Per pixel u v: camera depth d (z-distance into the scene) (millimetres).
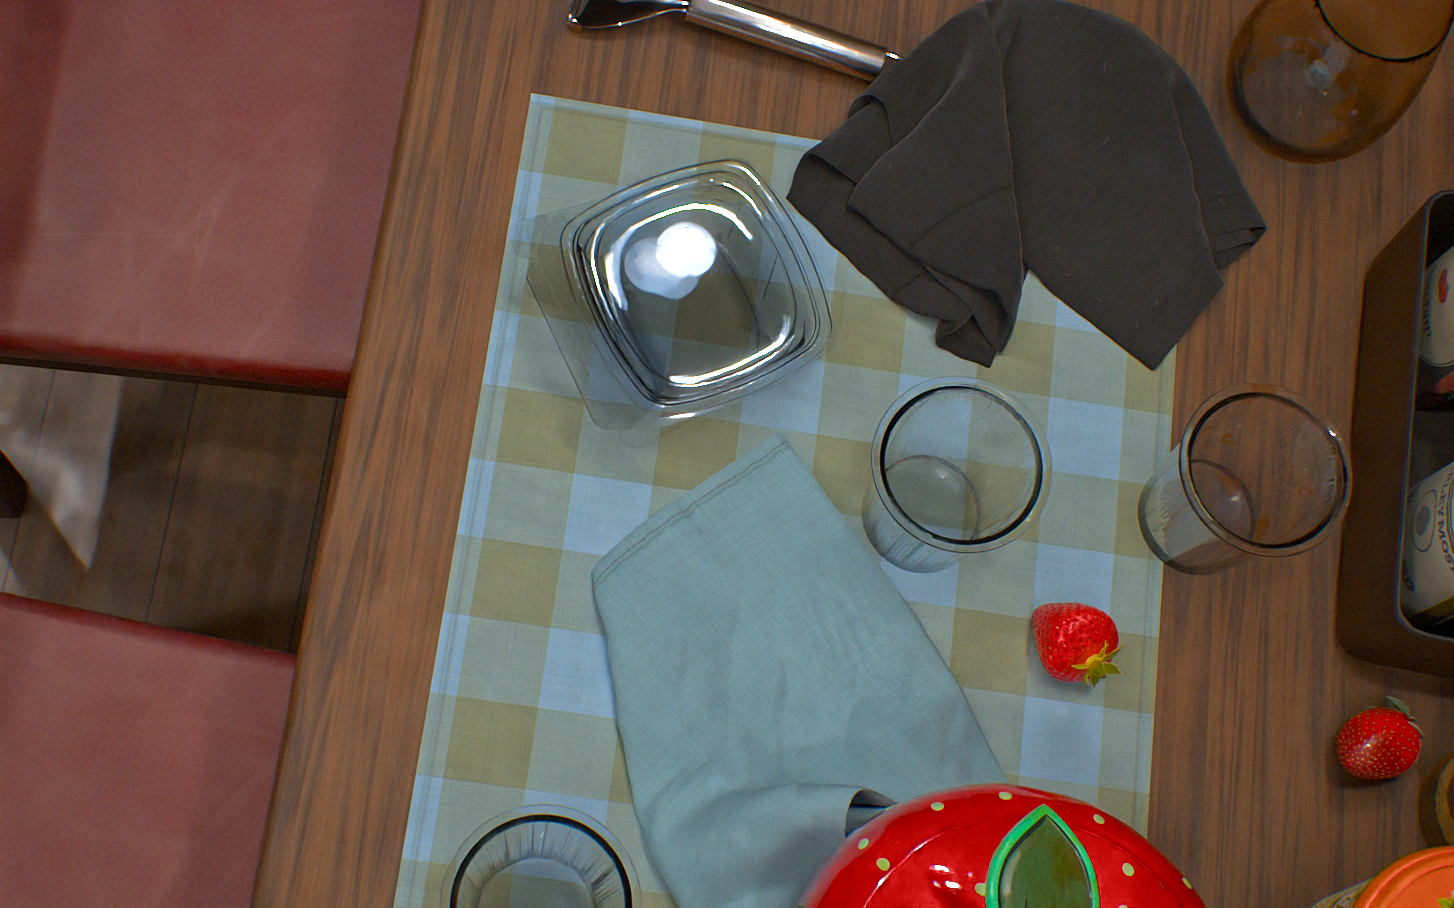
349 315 1309
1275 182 1104
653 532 999
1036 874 820
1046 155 1077
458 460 1006
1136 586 1028
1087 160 1079
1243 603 1033
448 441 1009
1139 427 1053
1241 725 1014
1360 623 995
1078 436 1047
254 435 1769
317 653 971
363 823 951
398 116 1352
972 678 1004
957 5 1112
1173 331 1067
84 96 1331
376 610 980
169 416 1765
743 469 1018
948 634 1009
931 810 847
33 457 1741
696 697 967
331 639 974
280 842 944
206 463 1757
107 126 1327
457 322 1027
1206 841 995
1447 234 1055
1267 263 1089
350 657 972
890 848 836
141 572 1724
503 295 1033
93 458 1747
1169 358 1066
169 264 1305
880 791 947
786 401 1034
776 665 986
